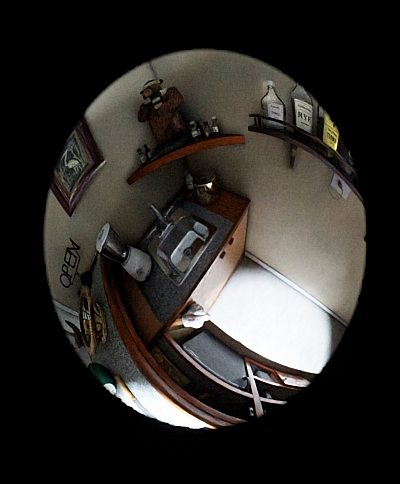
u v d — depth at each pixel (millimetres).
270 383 256
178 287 552
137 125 379
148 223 810
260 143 373
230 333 950
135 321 475
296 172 331
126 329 264
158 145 474
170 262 794
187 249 836
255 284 1136
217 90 240
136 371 142
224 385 244
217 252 590
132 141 422
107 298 295
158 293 558
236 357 665
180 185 913
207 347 622
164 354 385
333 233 280
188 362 344
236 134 415
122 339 205
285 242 697
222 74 142
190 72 158
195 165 811
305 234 495
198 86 244
